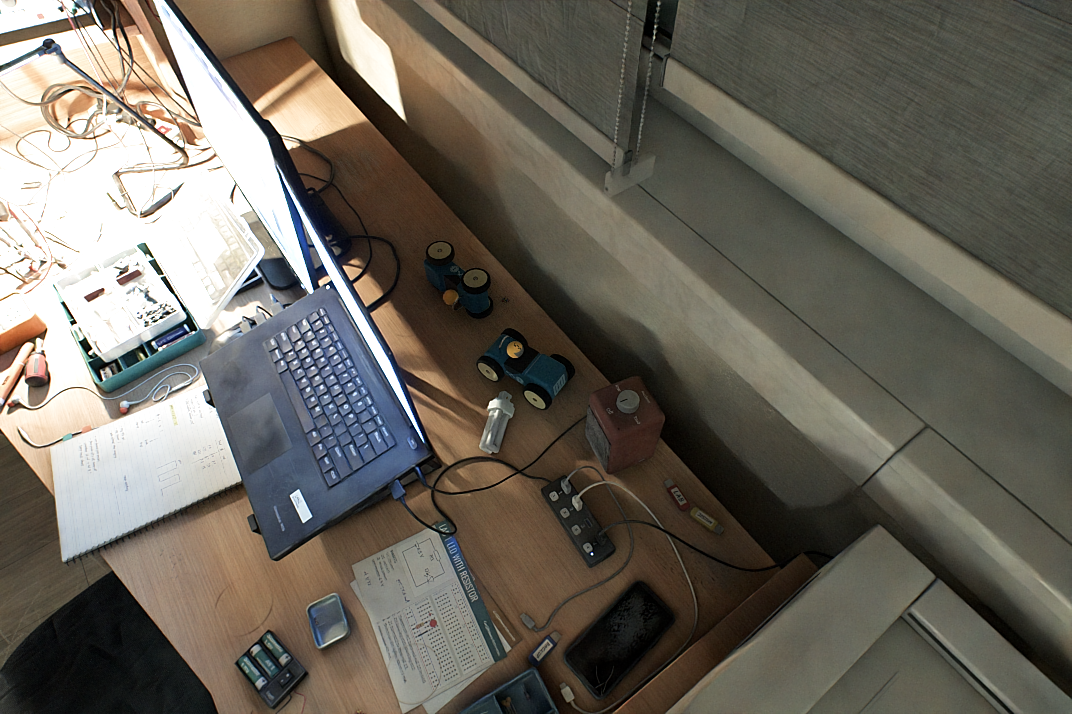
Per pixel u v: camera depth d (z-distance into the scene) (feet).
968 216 1.597
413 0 3.602
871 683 1.882
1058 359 1.568
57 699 3.457
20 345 3.779
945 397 2.250
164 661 3.581
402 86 4.834
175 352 3.668
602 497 3.176
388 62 4.832
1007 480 2.071
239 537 3.094
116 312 3.729
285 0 5.472
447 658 2.765
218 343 3.620
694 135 3.106
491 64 3.213
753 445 3.199
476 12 3.120
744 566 2.972
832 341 2.396
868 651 1.931
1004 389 2.264
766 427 3.025
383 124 5.701
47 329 3.844
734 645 2.435
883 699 1.858
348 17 5.083
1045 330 1.559
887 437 2.166
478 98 3.440
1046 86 1.328
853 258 2.631
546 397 3.341
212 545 3.074
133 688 3.509
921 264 1.753
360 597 2.920
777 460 3.085
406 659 2.765
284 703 2.685
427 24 3.734
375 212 4.371
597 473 3.250
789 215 2.781
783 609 2.042
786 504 3.213
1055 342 1.553
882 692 1.866
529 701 2.664
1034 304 1.552
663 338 3.423
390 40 4.136
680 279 2.693
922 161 1.626
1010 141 1.435
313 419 2.941
